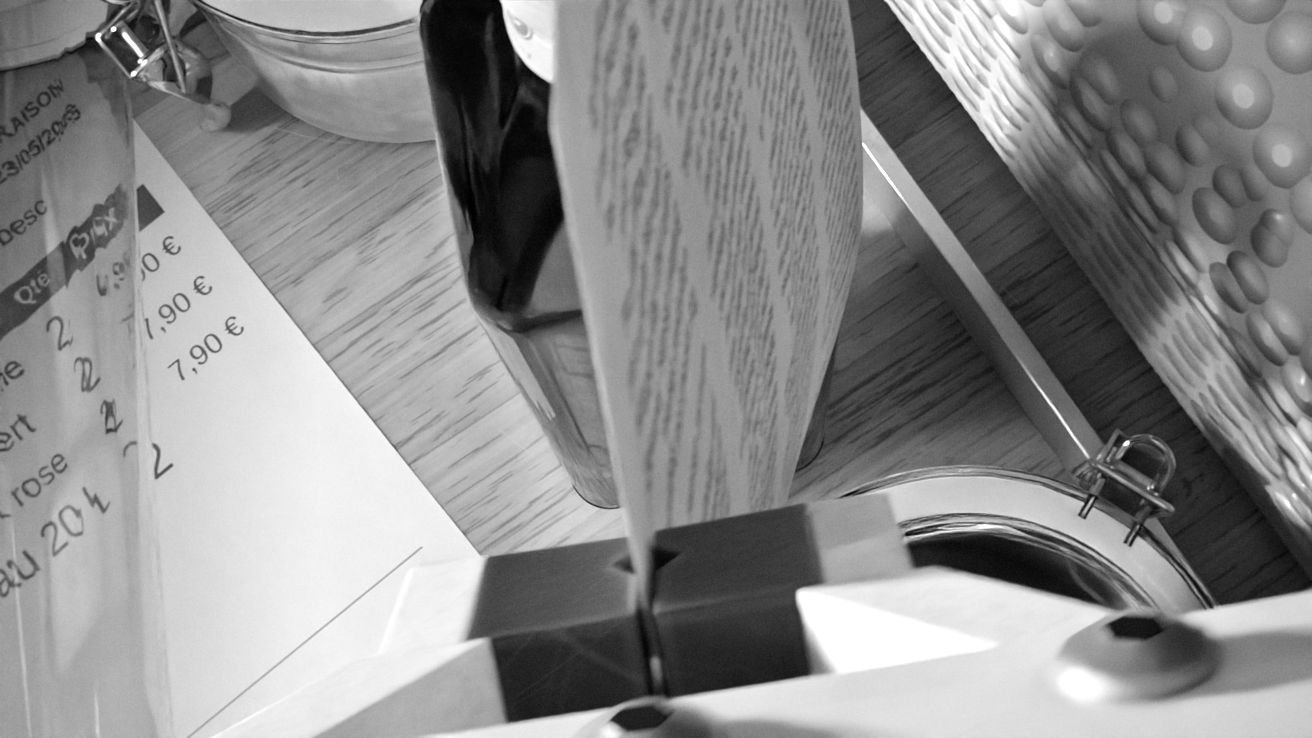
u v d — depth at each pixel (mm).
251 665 529
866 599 108
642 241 147
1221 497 524
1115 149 413
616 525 533
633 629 114
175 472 541
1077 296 538
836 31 310
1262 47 368
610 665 114
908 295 541
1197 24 376
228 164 561
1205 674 71
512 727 80
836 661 111
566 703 115
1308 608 76
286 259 554
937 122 551
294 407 544
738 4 222
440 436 541
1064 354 535
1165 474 428
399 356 546
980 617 102
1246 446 461
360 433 541
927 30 497
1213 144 384
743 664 114
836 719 74
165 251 556
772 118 240
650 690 116
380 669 111
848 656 109
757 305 218
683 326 162
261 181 559
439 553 533
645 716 73
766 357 226
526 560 125
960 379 535
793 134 259
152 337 550
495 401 542
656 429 142
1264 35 367
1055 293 539
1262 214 381
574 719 80
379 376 545
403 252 552
